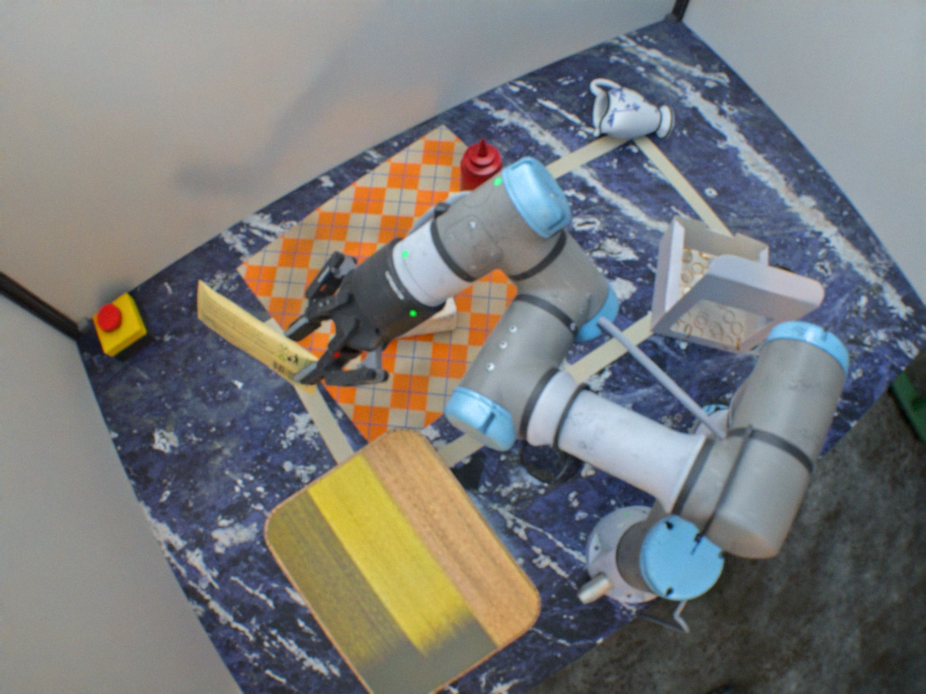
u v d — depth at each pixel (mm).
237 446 797
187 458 790
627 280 878
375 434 803
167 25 524
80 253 721
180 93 617
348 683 705
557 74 997
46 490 544
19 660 363
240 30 592
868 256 904
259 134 764
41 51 450
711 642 1525
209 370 828
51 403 660
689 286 864
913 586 1552
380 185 917
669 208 917
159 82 583
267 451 796
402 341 842
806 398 386
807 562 1590
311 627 727
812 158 962
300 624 727
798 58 860
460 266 473
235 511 770
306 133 820
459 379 827
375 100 844
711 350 847
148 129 631
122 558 628
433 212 482
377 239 889
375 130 908
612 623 733
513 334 475
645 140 956
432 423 811
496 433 455
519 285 492
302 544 611
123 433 797
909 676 1465
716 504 372
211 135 709
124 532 673
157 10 499
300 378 581
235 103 687
